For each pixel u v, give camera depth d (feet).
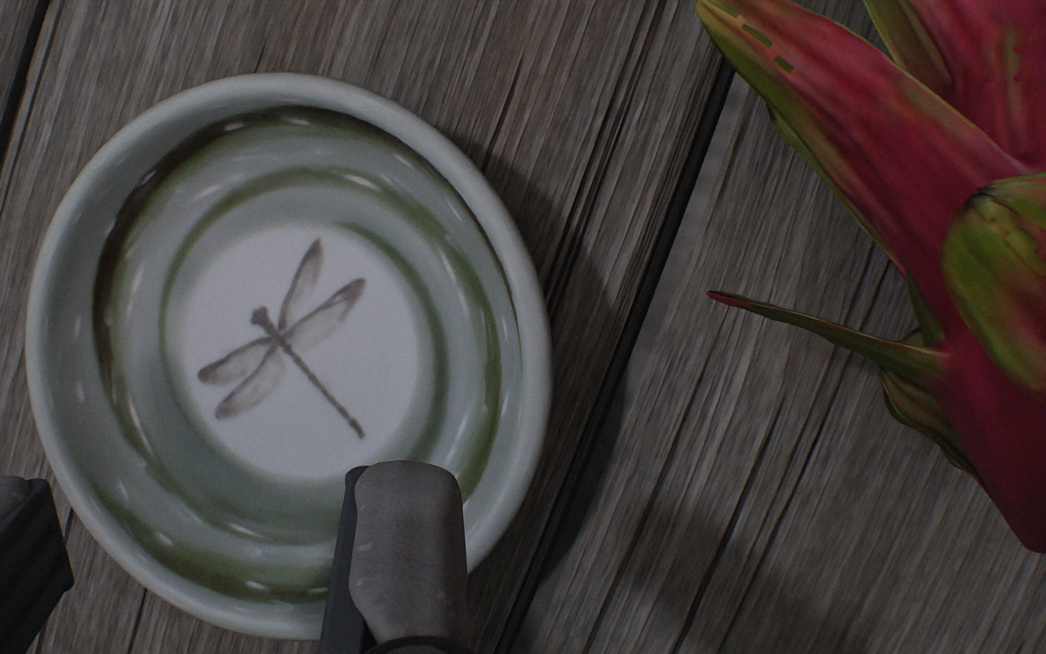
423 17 0.582
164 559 0.574
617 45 0.555
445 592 0.301
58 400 0.581
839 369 0.533
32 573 0.362
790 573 0.546
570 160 0.565
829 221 0.530
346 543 0.328
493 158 0.576
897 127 0.336
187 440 0.603
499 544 0.589
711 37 0.383
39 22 0.669
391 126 0.511
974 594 0.519
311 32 0.600
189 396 0.604
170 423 0.605
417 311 0.563
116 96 0.636
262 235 0.585
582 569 0.576
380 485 0.355
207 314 0.598
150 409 0.606
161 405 0.605
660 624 0.566
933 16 0.365
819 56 0.348
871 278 0.526
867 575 0.535
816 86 0.356
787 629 0.548
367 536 0.326
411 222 0.555
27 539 0.361
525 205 0.573
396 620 0.282
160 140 0.555
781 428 0.543
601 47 0.557
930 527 0.524
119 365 0.604
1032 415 0.319
